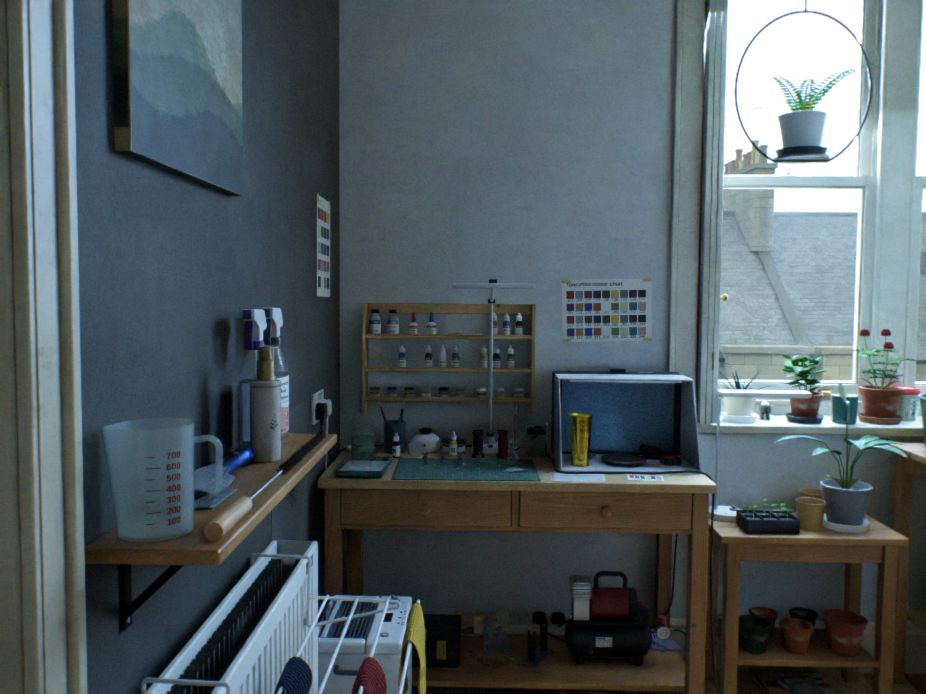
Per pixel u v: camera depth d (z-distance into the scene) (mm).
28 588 848
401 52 2712
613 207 2722
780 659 2495
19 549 846
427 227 2744
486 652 2570
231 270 1562
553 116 2710
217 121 1401
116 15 1048
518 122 2715
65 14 879
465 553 2808
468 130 2721
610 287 2736
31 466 841
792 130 2402
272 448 1467
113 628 1069
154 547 978
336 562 2321
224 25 1434
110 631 1060
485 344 2762
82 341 979
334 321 2673
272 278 1871
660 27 2683
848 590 2692
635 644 2482
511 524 2309
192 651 1232
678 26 2658
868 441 2571
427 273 2753
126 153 1079
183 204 1307
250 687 1237
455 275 2751
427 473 2357
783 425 2725
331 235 2606
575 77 2700
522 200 2730
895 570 2457
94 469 1012
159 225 1210
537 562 2802
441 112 2720
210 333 1444
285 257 1994
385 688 1315
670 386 2620
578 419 2424
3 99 811
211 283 1447
